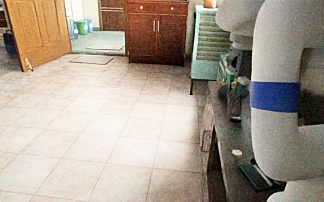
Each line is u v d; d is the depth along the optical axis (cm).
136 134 176.1
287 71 28.3
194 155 155.7
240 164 66.2
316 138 32.0
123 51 402.1
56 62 335.1
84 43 451.7
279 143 30.1
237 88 63.0
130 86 260.8
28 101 220.2
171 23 305.8
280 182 61.9
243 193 58.2
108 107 214.0
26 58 292.1
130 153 155.7
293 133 29.4
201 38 218.2
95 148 159.2
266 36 29.9
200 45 221.4
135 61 341.2
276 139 30.3
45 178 132.7
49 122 187.5
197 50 223.9
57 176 134.5
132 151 157.6
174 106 219.7
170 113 207.2
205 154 114.7
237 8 45.5
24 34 284.8
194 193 126.5
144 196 123.7
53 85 257.4
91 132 176.6
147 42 321.4
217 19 54.2
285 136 29.6
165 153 156.8
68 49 384.5
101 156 151.9
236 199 56.5
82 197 121.6
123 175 137.1
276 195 48.4
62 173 136.8
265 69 30.4
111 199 121.2
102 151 156.6
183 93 247.5
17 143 161.2
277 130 30.0
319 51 72.4
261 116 31.8
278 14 28.4
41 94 235.2
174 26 307.1
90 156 151.5
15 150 154.3
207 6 214.5
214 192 94.5
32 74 287.4
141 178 135.4
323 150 31.2
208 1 212.2
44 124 184.6
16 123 184.5
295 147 29.8
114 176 136.2
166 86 263.8
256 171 63.8
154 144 165.5
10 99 223.0
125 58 362.8
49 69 306.3
